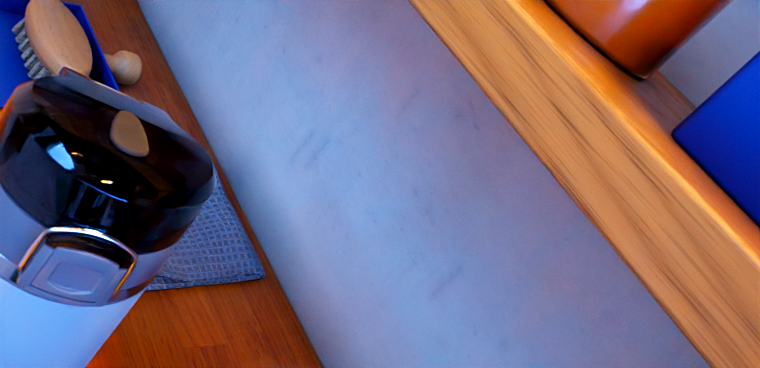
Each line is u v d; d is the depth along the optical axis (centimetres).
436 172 56.7
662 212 21.7
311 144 66.2
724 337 20.3
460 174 55.3
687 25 31.0
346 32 64.7
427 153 57.5
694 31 31.7
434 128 57.3
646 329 45.1
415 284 56.9
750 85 24.8
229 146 73.9
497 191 53.0
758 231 23.5
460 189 55.1
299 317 64.8
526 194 51.4
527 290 50.6
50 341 26.1
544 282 49.8
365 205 61.1
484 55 26.4
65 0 77.7
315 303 63.7
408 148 58.8
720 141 25.2
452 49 27.4
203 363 53.7
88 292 24.0
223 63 76.0
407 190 58.4
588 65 26.0
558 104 24.3
